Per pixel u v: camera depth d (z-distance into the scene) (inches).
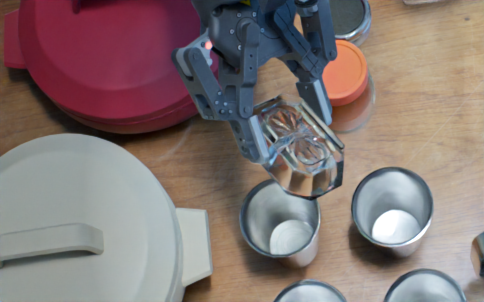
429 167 41.85
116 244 36.27
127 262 36.12
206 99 30.69
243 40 30.33
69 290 35.76
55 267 35.92
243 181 41.77
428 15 43.68
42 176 37.02
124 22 39.20
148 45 39.00
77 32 39.20
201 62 29.56
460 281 40.57
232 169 41.91
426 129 42.29
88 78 38.75
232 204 41.51
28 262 35.99
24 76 43.19
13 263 36.02
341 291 40.51
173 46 39.02
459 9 43.75
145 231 36.49
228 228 41.24
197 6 30.02
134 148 42.21
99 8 39.38
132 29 39.14
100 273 35.96
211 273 37.91
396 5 43.83
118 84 38.67
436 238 41.05
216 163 41.99
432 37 43.40
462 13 43.69
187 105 39.85
